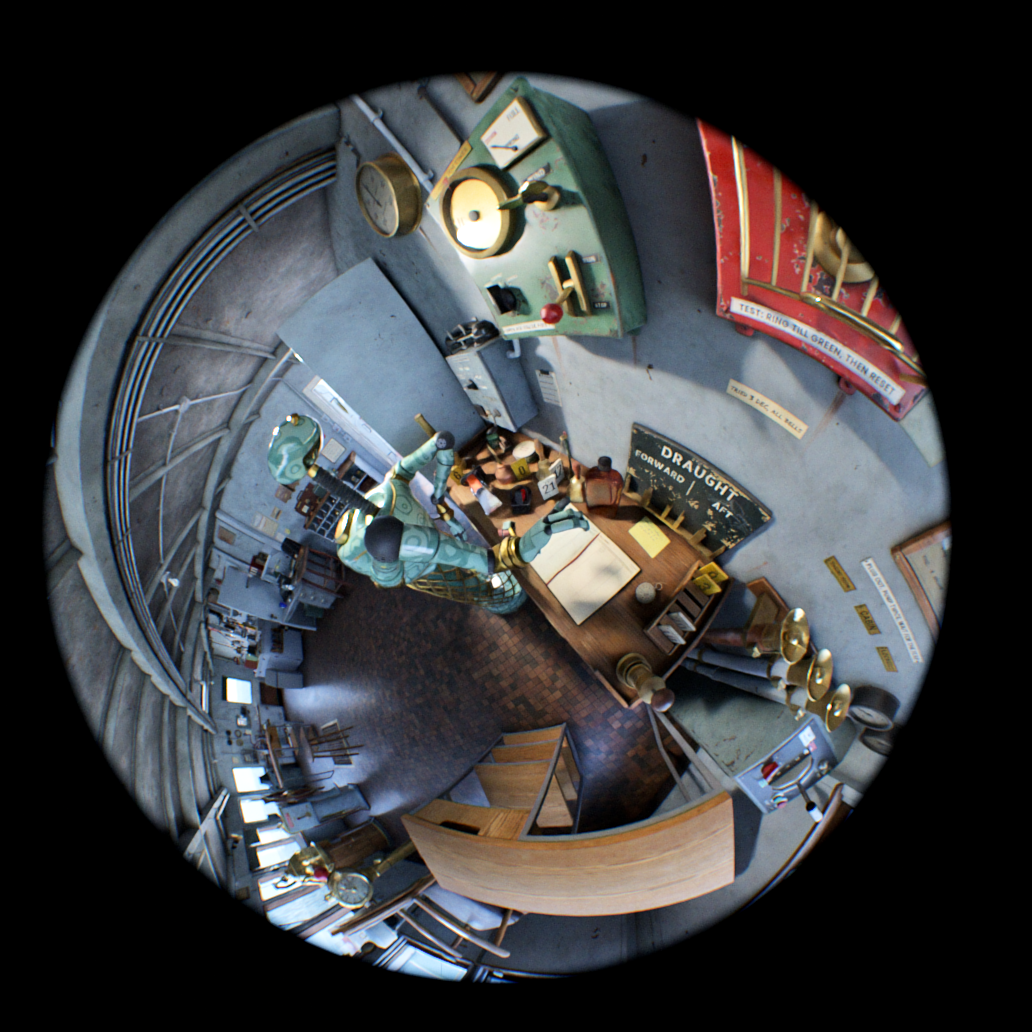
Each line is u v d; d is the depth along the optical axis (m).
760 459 0.116
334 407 1.695
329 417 1.652
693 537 0.331
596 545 0.486
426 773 0.851
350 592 2.346
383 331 0.474
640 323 0.134
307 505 1.888
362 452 2.191
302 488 1.882
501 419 0.601
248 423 0.904
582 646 0.397
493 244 0.087
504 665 1.205
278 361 0.611
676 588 0.347
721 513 0.236
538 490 0.653
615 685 0.317
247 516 1.408
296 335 0.271
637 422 0.318
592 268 0.078
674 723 0.524
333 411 1.659
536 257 0.094
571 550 0.512
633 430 0.329
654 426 0.287
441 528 2.064
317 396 1.420
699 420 0.190
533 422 0.684
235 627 1.618
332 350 0.410
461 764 0.861
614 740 0.649
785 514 0.098
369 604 2.056
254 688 1.712
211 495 0.625
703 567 0.296
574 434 0.544
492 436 0.823
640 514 0.470
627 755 0.544
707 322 0.068
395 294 0.378
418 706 1.248
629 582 0.412
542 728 0.878
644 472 0.388
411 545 0.266
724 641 0.237
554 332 0.200
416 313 0.505
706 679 0.423
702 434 0.201
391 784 0.793
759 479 0.132
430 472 1.051
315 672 2.006
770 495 0.120
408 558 0.273
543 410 0.571
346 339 0.413
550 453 0.706
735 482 0.179
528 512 0.623
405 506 0.514
